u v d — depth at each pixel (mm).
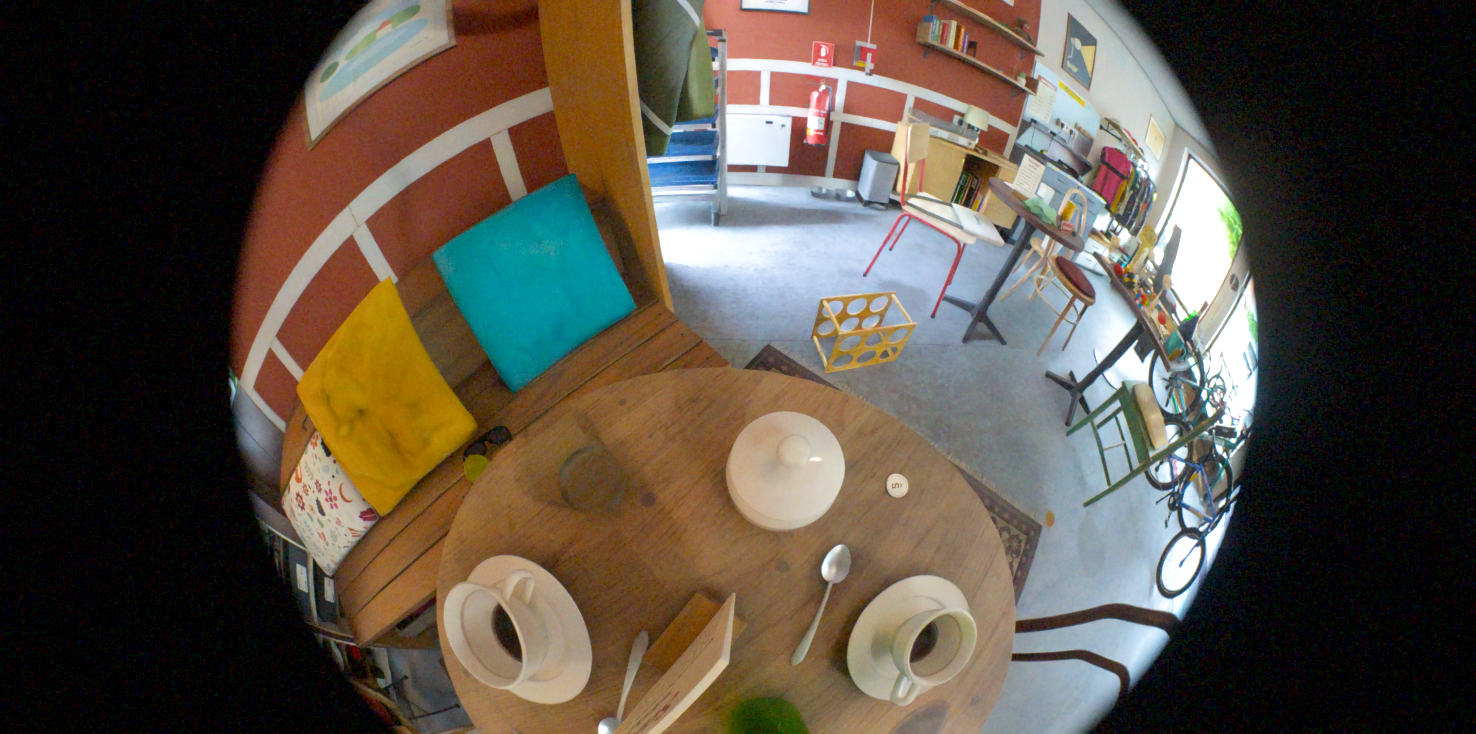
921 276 1644
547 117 700
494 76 470
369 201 367
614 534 224
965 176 1720
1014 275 1767
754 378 324
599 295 705
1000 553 196
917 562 206
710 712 130
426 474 479
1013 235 1952
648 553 217
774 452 199
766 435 208
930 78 1433
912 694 100
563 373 695
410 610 253
